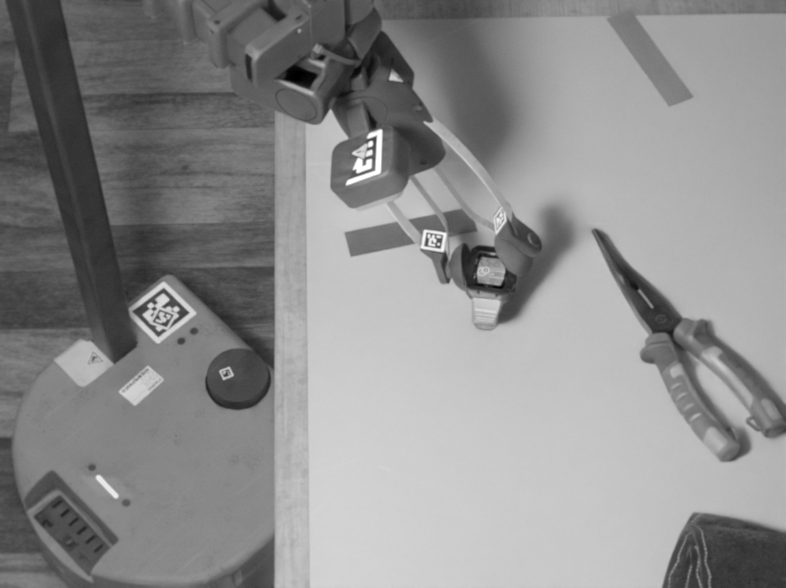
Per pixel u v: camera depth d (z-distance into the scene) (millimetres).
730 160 1661
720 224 1627
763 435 1508
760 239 1620
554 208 1633
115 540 2117
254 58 1249
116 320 2145
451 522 1484
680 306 1586
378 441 1518
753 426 1506
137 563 2084
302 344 1563
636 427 1528
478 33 1726
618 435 1525
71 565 2133
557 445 1519
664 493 1500
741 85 1702
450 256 1606
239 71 1323
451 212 1628
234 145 2560
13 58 2627
